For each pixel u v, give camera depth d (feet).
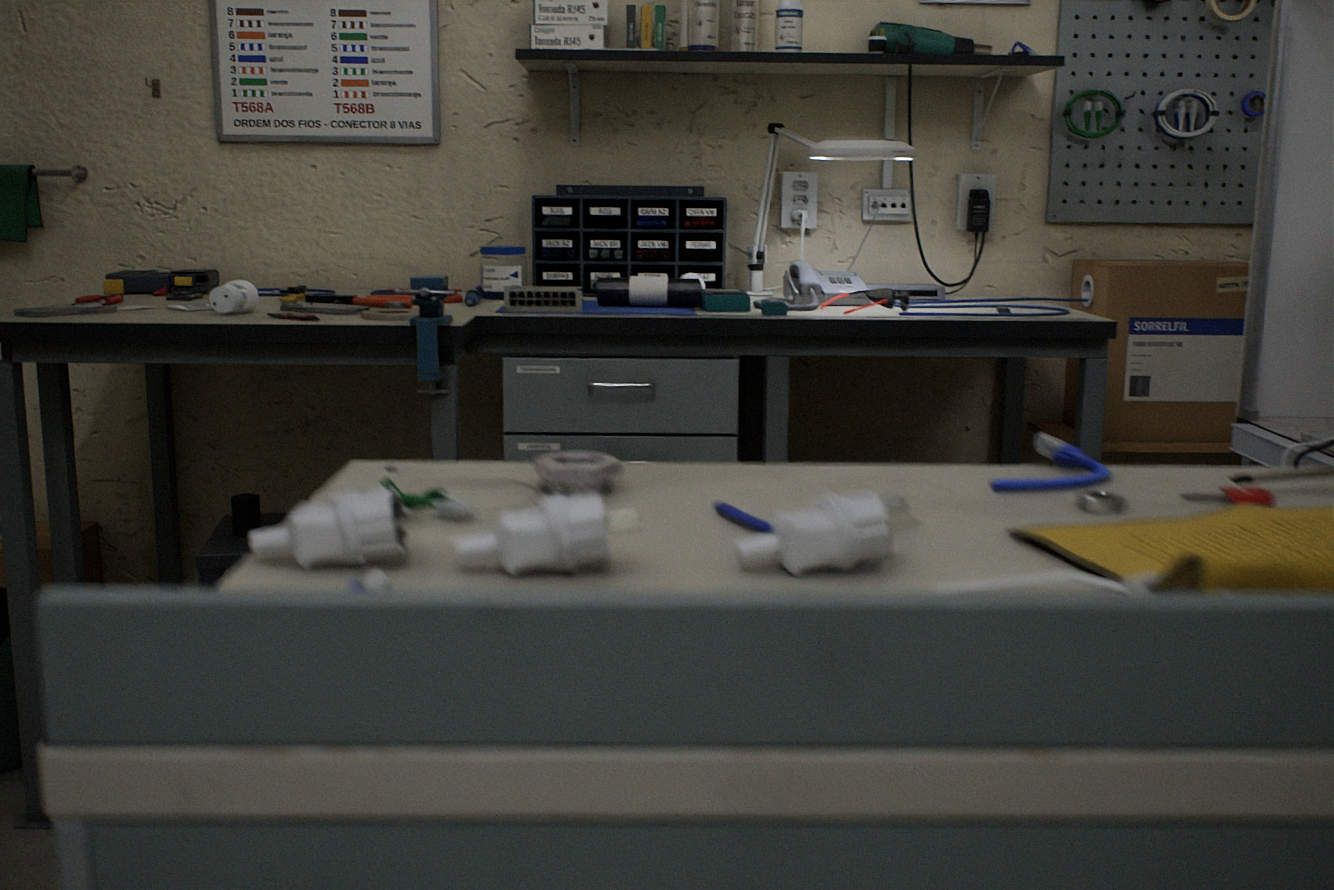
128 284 8.516
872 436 9.445
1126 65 8.926
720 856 1.370
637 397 7.461
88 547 9.245
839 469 2.727
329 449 9.392
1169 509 2.408
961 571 1.998
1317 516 2.311
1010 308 8.165
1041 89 9.001
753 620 1.322
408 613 1.314
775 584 1.922
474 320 7.229
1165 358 8.575
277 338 6.777
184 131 8.953
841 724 1.345
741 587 1.905
